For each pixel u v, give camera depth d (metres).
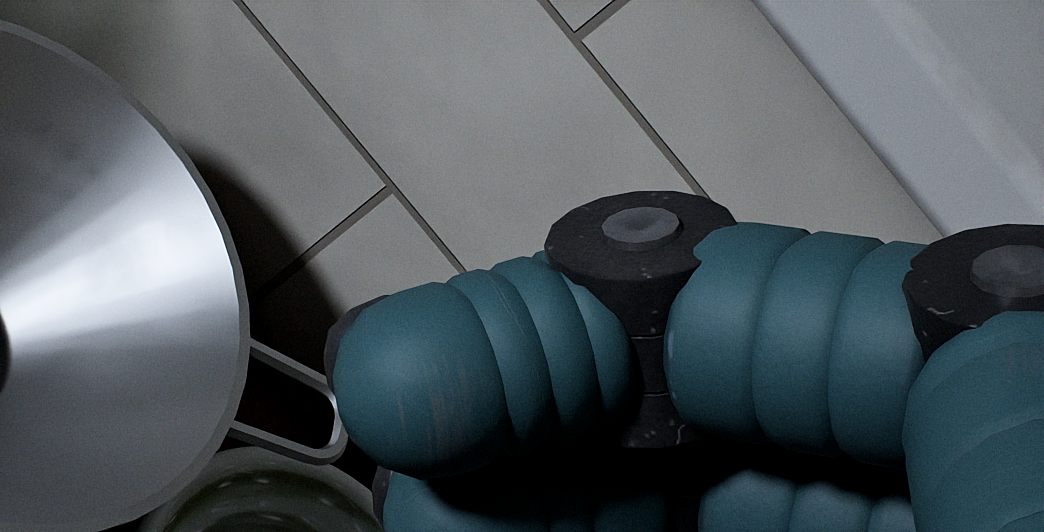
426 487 0.143
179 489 0.520
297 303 0.626
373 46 0.570
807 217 0.531
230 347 0.550
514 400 0.133
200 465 0.527
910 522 0.139
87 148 0.562
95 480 0.520
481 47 0.554
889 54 0.486
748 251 0.134
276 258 0.621
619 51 0.535
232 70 0.597
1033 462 0.111
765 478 0.143
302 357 0.635
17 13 0.625
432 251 0.593
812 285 0.131
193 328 0.554
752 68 0.519
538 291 0.135
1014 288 0.126
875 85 0.492
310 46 0.580
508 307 0.134
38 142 0.559
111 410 0.542
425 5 0.556
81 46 0.619
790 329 0.131
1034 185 0.486
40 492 0.511
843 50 0.491
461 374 0.132
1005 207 0.490
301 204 0.607
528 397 0.133
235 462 0.586
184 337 0.553
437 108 0.569
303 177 0.602
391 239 0.598
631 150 0.546
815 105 0.516
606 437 0.140
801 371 0.130
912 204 0.516
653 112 0.538
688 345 0.133
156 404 0.542
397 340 0.132
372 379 0.132
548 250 0.138
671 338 0.134
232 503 0.592
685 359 0.134
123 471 0.524
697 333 0.133
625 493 0.144
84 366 0.553
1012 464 0.112
